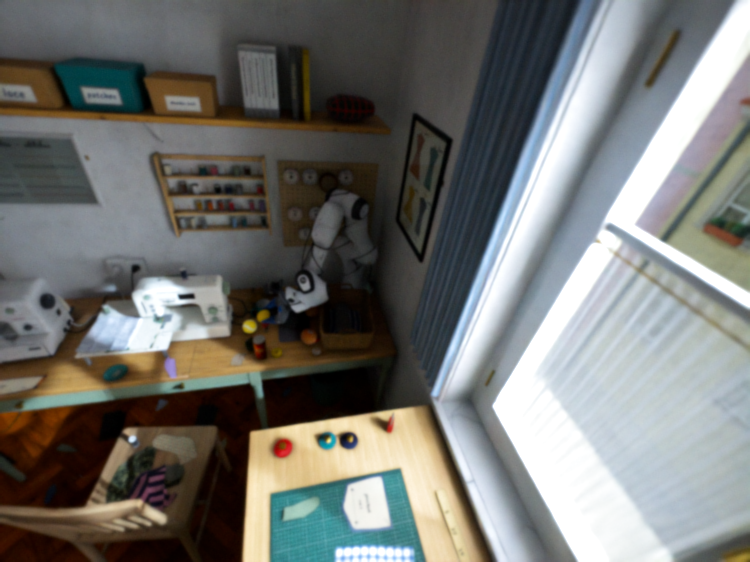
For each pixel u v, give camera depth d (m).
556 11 0.546
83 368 1.435
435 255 1.029
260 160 1.546
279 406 2.192
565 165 0.703
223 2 1.190
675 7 0.547
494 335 1.044
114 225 1.596
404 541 0.942
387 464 1.105
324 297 1.478
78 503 1.670
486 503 0.998
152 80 1.110
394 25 1.343
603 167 0.687
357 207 1.443
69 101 1.170
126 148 1.407
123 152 1.414
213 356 1.552
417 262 1.407
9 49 1.147
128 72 1.086
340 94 1.330
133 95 1.129
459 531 0.972
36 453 1.827
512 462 1.035
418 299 1.421
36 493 1.684
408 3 1.308
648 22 0.560
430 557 0.921
